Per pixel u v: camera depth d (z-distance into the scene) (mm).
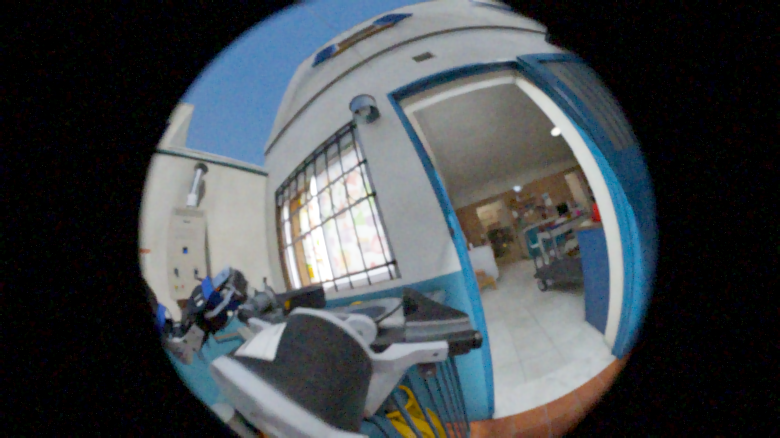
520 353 850
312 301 142
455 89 724
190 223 404
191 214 412
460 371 510
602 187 332
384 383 142
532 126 1857
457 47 504
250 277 918
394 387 163
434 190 592
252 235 1037
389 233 663
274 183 1178
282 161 1148
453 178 3730
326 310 719
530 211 3943
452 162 2944
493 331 1411
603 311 377
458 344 75
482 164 3266
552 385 345
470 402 461
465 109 1552
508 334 1212
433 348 70
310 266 1339
